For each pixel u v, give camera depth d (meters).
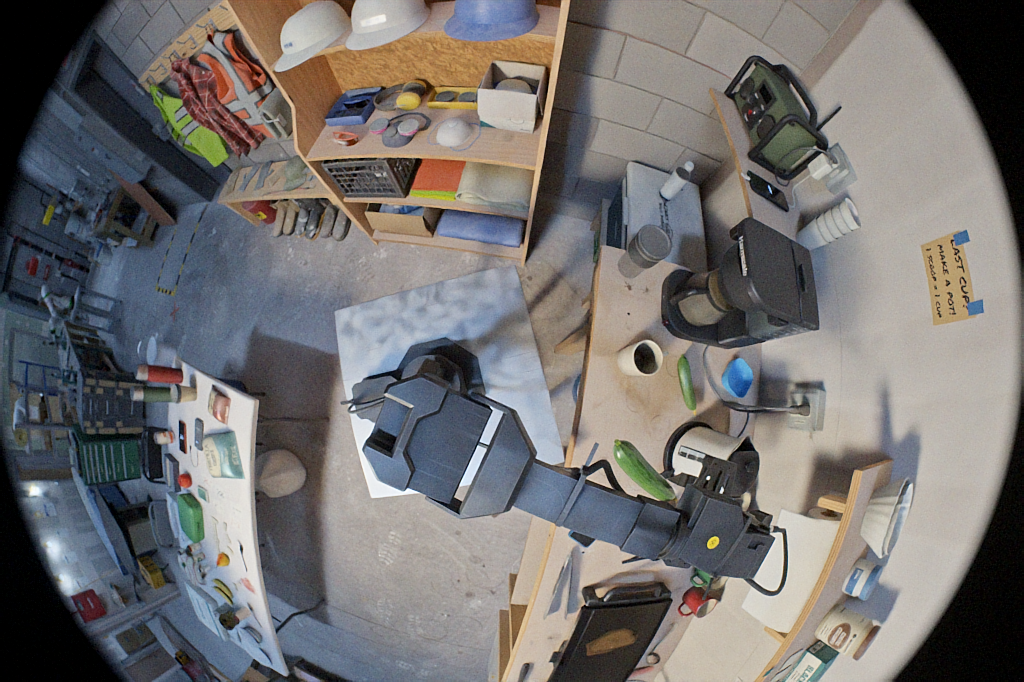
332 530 1.395
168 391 0.741
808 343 0.515
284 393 1.540
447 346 0.650
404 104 0.855
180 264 1.702
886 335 0.258
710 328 0.670
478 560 1.396
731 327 0.609
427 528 1.428
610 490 0.204
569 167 1.307
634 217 1.037
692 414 0.674
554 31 0.470
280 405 1.526
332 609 1.260
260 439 1.478
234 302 1.639
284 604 1.221
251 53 0.539
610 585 0.588
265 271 1.681
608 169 1.251
